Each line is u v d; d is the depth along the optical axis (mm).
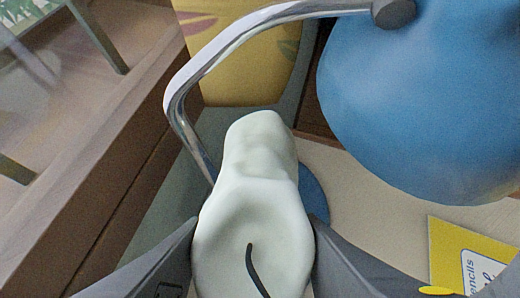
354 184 376
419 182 118
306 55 1159
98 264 191
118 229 205
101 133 192
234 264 95
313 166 396
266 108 624
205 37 199
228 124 411
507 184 114
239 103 255
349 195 366
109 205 193
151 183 235
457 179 111
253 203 96
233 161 128
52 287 159
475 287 290
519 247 316
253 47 202
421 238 328
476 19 102
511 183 115
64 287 167
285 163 137
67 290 170
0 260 141
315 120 1209
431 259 308
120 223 206
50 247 154
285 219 94
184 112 174
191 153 200
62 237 161
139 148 214
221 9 179
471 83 107
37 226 152
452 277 296
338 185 376
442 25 109
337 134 145
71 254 168
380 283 58
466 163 106
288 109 922
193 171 325
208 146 355
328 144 419
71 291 172
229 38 125
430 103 110
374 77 124
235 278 93
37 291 151
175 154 266
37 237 148
